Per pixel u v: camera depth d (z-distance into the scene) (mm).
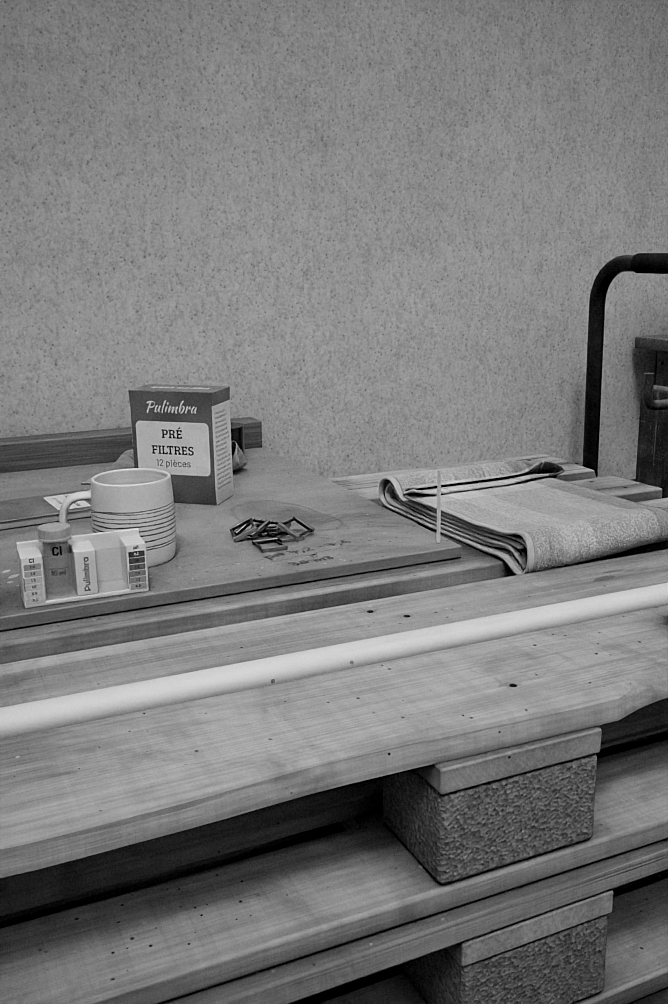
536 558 1059
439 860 731
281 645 875
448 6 1699
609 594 961
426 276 1797
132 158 1538
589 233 1925
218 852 848
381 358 1796
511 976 771
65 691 789
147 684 772
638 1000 846
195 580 1004
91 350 1577
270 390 1720
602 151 1895
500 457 1955
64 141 1491
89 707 747
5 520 1193
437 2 1689
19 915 935
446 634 875
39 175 1487
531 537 1063
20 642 892
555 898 772
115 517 1024
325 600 1014
